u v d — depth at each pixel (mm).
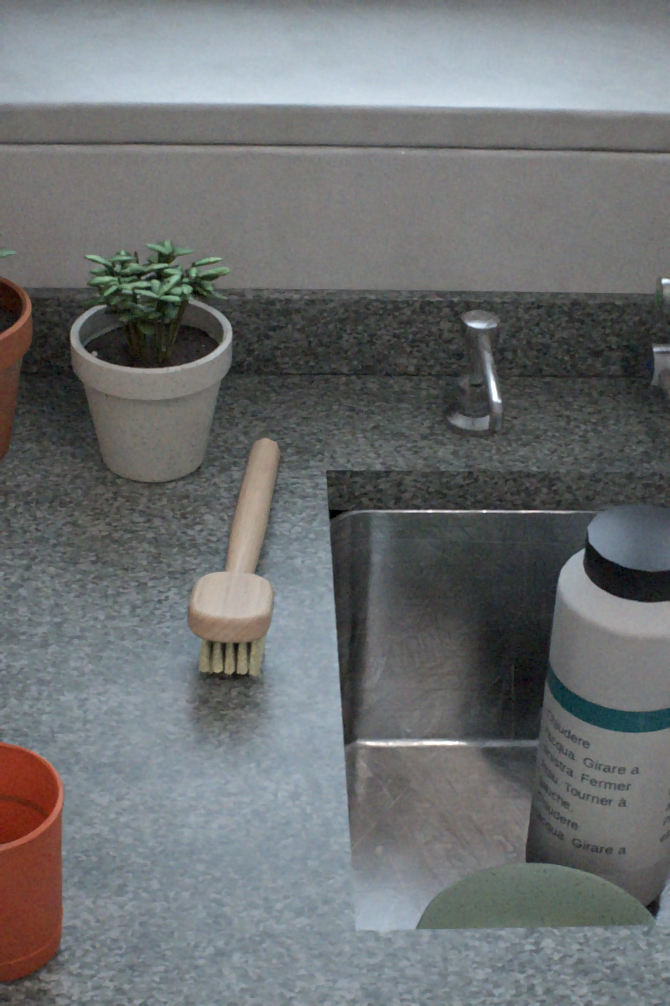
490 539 1301
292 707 1070
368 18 1417
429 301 1338
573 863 1214
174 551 1186
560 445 1301
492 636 1342
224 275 1209
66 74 1310
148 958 912
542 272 1348
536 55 1368
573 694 1153
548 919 1204
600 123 1292
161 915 936
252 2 1438
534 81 1327
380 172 1302
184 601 1145
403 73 1330
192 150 1288
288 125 1284
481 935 933
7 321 1241
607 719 1146
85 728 1048
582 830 1197
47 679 1081
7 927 873
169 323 1214
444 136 1293
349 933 931
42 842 858
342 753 1040
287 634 1123
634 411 1341
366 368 1365
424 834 1308
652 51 1385
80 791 1007
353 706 1365
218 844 979
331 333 1348
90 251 1324
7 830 923
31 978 898
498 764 1369
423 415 1327
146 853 971
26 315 1214
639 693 1133
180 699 1072
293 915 940
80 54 1342
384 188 1308
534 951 925
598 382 1372
